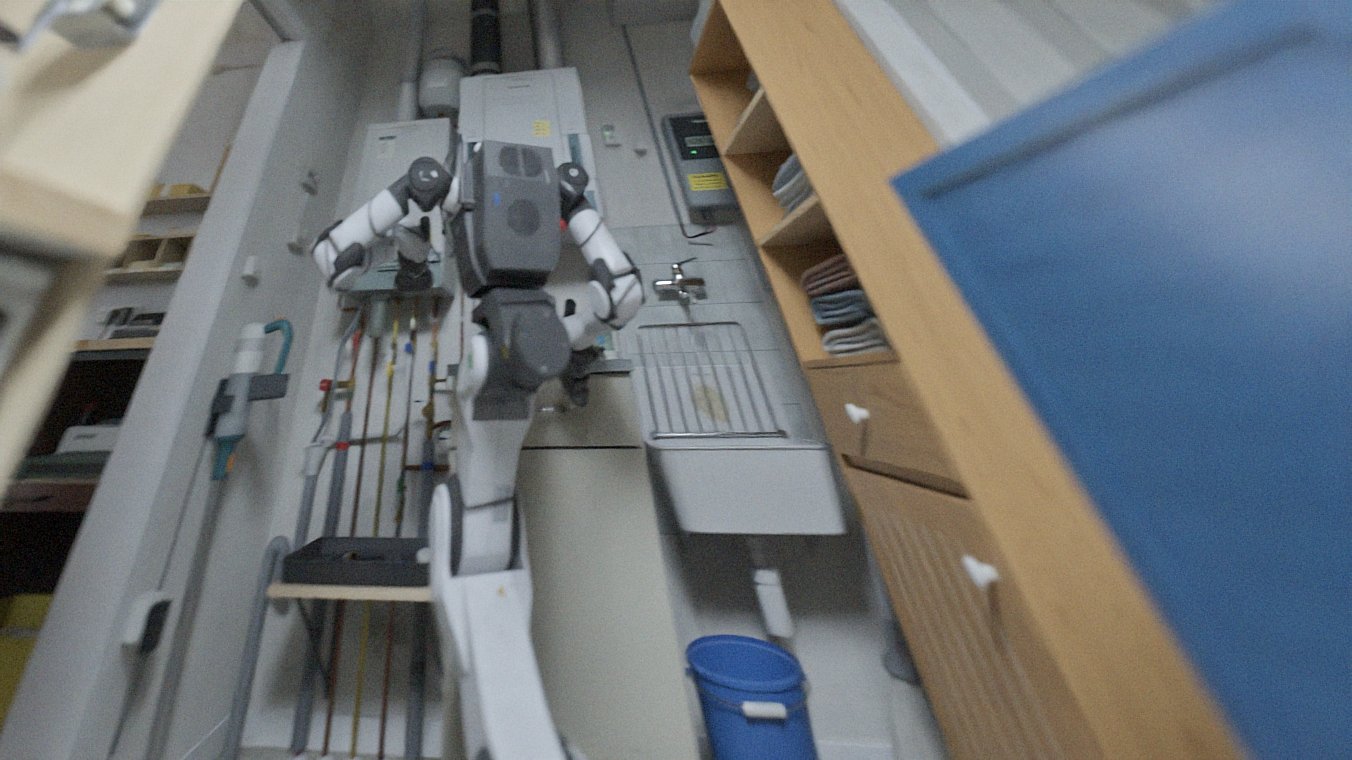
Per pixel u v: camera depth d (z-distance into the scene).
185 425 1.229
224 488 1.350
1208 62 0.317
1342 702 0.271
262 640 1.375
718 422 1.529
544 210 1.064
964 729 0.788
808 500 1.192
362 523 1.508
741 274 1.806
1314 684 0.281
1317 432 0.279
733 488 1.224
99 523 1.094
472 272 1.023
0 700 1.006
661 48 2.591
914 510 0.848
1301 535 0.285
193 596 1.109
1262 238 0.298
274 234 1.726
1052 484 0.709
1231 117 0.310
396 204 1.115
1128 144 0.359
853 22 1.323
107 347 1.413
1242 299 0.306
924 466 0.810
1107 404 0.373
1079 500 0.695
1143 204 0.351
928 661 0.857
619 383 1.338
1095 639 0.616
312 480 1.534
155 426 1.206
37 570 1.380
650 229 1.966
